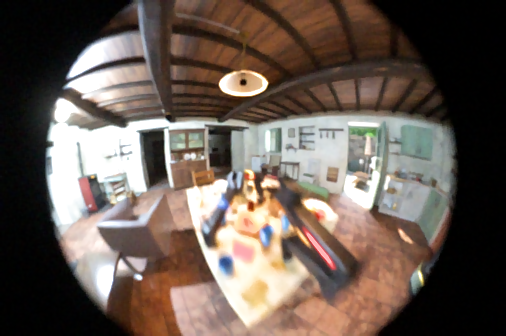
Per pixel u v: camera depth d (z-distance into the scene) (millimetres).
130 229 397
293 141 3483
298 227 284
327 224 519
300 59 766
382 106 895
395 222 672
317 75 831
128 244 364
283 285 225
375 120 1231
